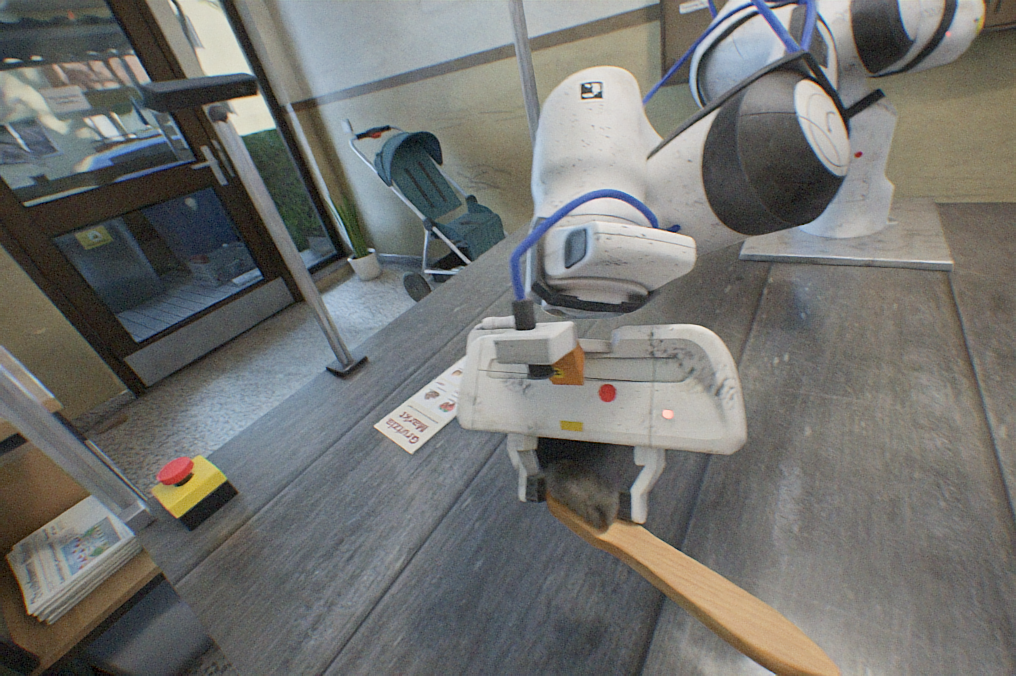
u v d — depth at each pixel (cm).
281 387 224.3
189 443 199.5
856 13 47.1
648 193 33.1
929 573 37.0
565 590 42.0
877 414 51.4
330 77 277.4
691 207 30.5
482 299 98.7
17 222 201.3
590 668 36.3
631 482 50.5
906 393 53.1
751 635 19.1
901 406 51.6
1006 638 32.6
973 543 38.2
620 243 23.0
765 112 25.7
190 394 237.9
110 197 226.7
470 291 103.7
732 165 26.7
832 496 44.3
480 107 231.6
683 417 24.9
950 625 33.9
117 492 59.9
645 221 33.2
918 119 145.8
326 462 64.1
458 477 56.5
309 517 56.1
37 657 82.0
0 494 106.1
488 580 44.4
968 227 81.8
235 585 49.9
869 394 54.1
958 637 33.2
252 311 293.4
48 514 113.7
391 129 273.9
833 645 34.3
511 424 30.7
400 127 269.0
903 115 147.2
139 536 59.4
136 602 93.0
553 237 28.2
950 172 148.6
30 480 109.9
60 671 84.6
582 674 36.1
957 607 34.7
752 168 26.0
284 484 62.0
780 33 28.9
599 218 28.0
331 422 71.9
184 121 248.4
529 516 49.6
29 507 110.5
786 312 71.5
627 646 37.1
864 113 75.0
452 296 103.4
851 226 83.8
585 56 190.3
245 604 47.7
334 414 73.6
